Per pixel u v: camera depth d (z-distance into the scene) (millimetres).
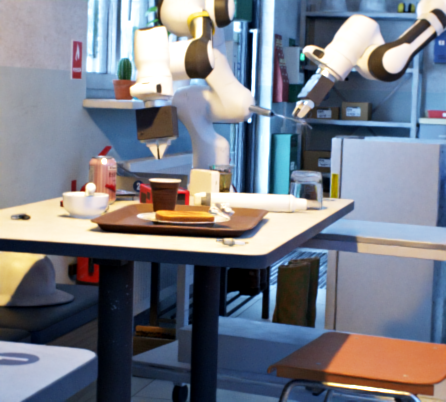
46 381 1086
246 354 3323
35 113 3779
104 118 4424
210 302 3003
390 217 4481
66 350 1219
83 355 1199
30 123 3744
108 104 4170
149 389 3957
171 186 2528
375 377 2377
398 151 4445
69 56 4039
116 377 2308
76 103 4131
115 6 4648
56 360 1172
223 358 3357
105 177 2767
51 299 3009
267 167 7463
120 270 2288
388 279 4502
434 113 7914
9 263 2984
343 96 8547
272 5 7363
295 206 2728
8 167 3599
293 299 4466
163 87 2769
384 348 2662
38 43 3768
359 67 3073
